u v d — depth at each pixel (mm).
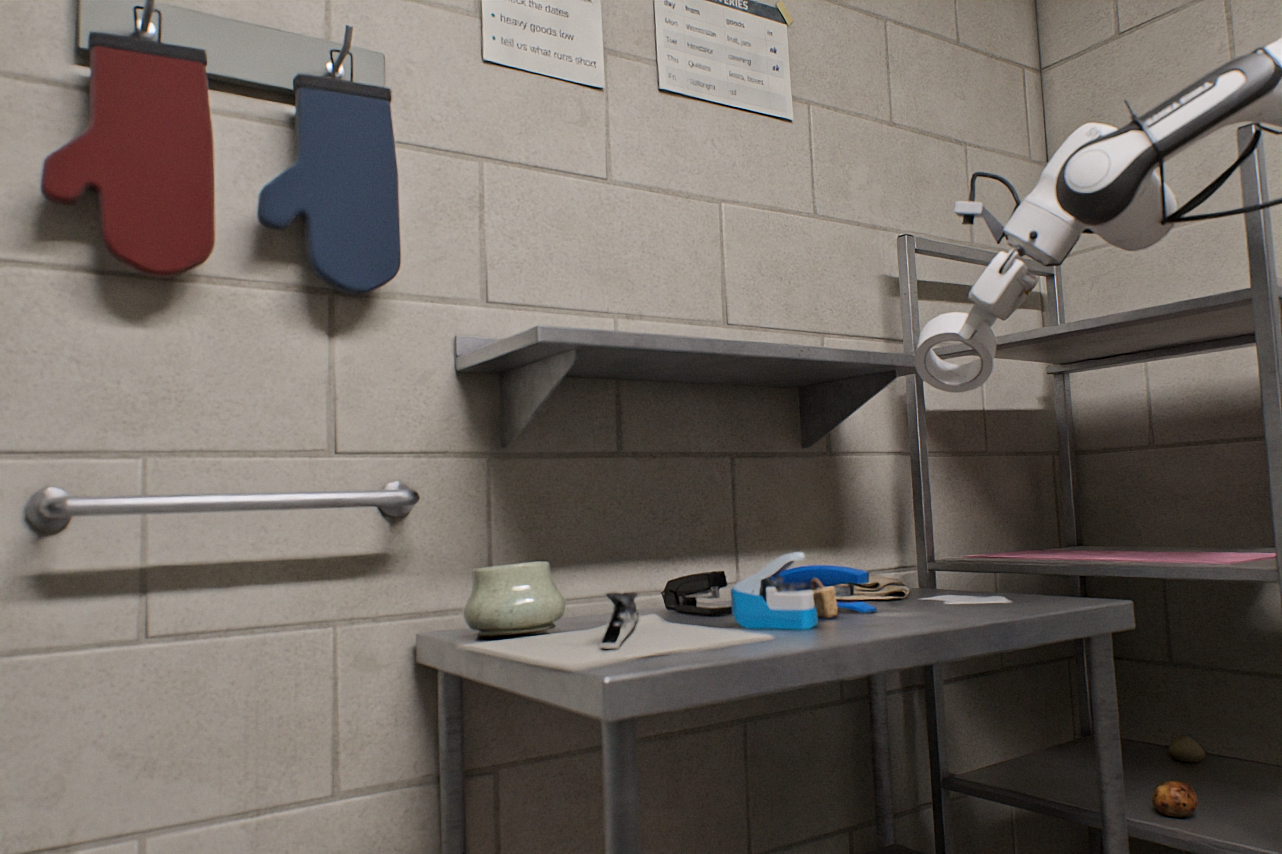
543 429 1461
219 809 1174
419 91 1404
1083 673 2005
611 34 1599
